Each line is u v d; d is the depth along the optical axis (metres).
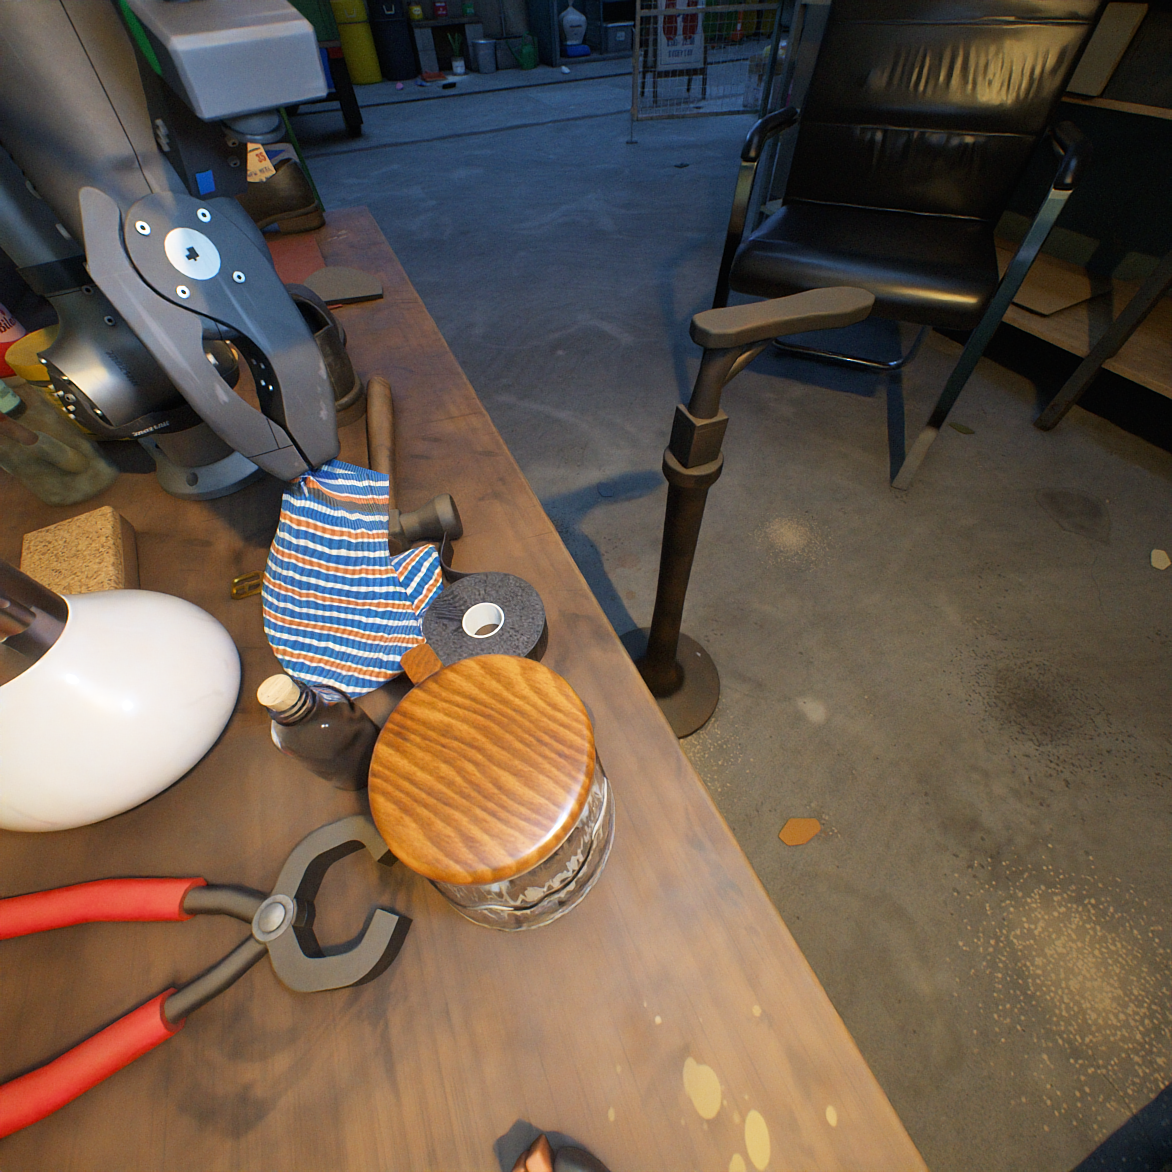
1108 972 0.708
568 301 2.084
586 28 6.388
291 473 0.265
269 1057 0.227
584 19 6.033
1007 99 1.081
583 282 2.195
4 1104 0.206
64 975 0.247
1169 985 0.698
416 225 2.718
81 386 0.365
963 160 1.167
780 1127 0.208
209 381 0.223
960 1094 0.639
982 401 1.558
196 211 0.203
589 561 1.208
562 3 6.134
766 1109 0.212
